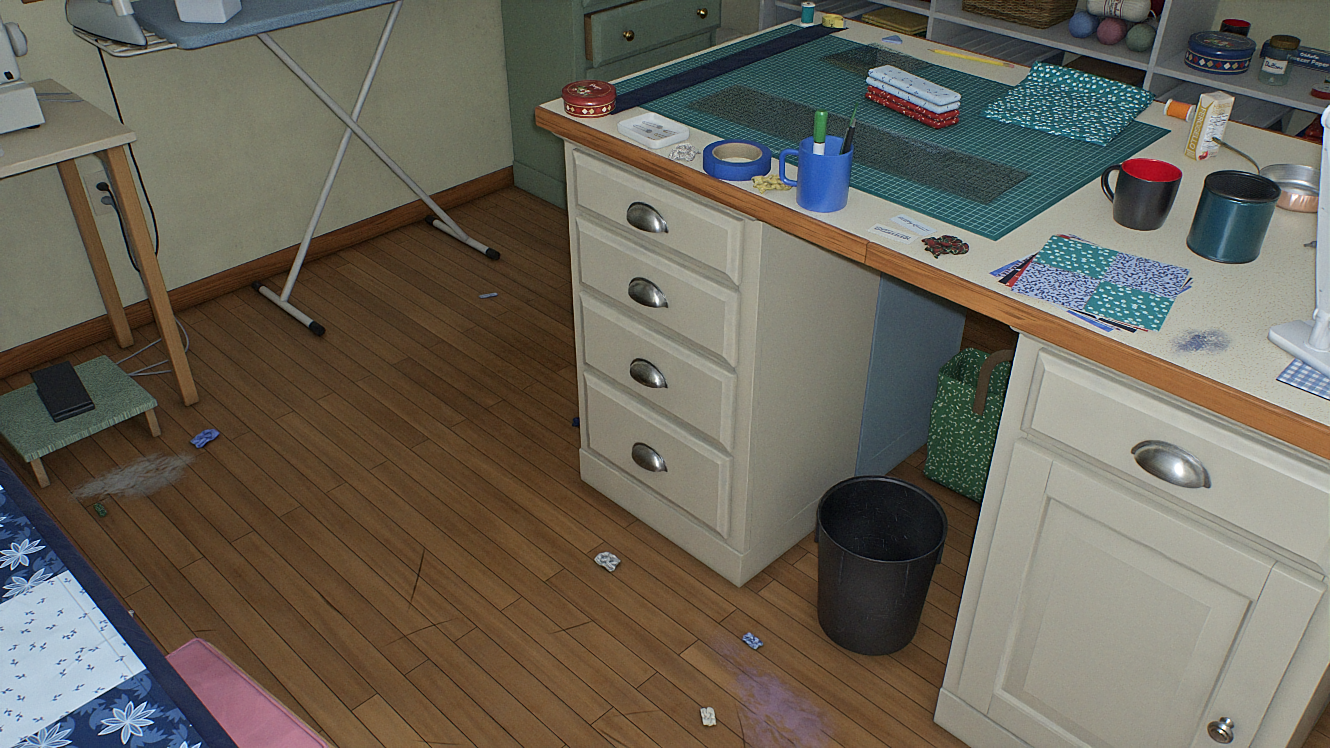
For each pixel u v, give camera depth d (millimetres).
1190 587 1473
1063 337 1417
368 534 2384
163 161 2938
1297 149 1870
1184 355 1349
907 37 2357
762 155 1779
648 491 2364
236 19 2564
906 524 2160
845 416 2287
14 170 2231
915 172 1773
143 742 1005
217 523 2411
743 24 4392
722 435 2066
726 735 1962
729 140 1829
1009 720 1824
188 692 1072
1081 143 1881
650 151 1852
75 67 2690
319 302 3183
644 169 1868
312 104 3182
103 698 1045
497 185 3793
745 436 2046
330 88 3202
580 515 2437
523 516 2433
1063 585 1624
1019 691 1785
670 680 2062
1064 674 1696
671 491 2264
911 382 2453
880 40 2340
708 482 2157
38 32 2602
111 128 2381
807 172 1637
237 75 2988
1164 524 1456
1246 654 1449
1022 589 1686
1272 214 1514
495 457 2603
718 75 2146
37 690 1054
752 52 2259
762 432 2065
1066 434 1508
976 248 1574
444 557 2327
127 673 1069
